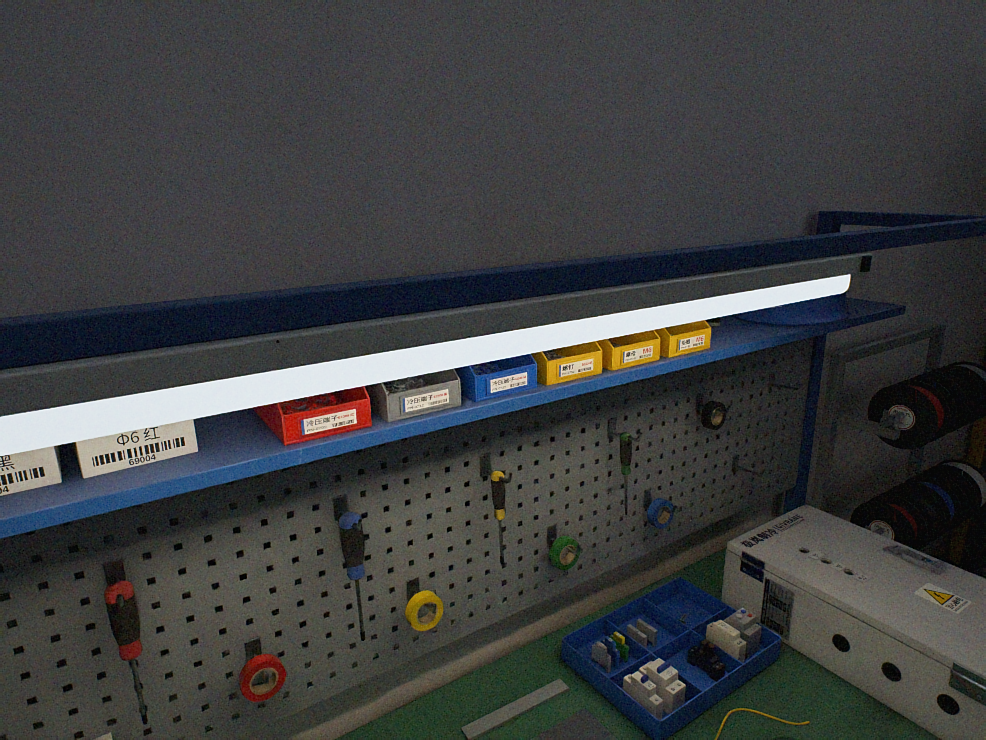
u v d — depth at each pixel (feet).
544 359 3.049
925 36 5.703
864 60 5.274
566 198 3.890
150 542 2.818
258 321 1.689
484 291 2.061
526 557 4.122
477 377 2.825
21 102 2.388
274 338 1.675
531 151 3.677
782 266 2.849
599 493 4.375
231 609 3.093
